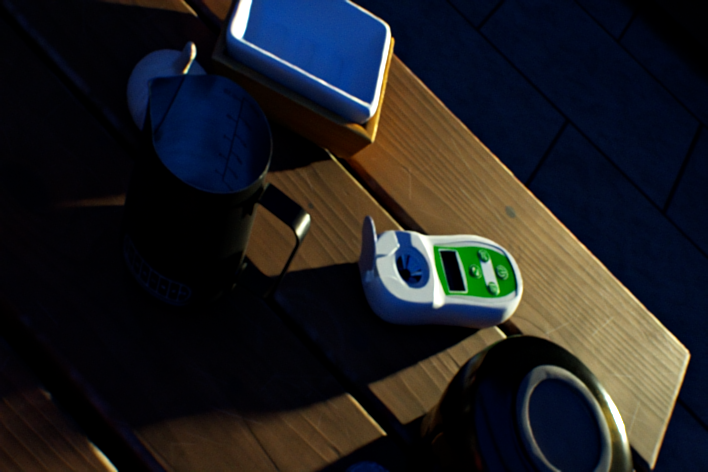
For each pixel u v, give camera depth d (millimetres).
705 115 2319
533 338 478
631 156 2083
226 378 481
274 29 606
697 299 1908
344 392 508
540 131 1986
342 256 560
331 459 482
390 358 534
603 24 2345
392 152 628
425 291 541
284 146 588
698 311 1888
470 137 673
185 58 506
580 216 1889
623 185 2010
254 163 482
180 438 452
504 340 471
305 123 579
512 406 442
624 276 1847
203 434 459
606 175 2003
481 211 635
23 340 461
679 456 1645
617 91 2203
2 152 496
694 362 1798
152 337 475
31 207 486
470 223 624
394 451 501
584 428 454
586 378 475
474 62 2018
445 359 551
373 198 610
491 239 624
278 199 445
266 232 544
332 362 520
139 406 452
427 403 528
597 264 657
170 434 451
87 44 563
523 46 2133
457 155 656
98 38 569
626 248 1897
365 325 539
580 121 2070
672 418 1689
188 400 465
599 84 2186
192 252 448
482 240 588
